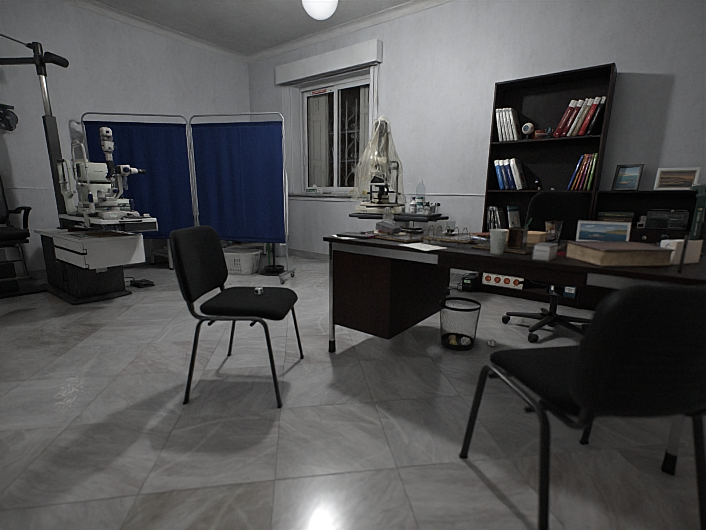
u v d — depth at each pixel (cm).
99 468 140.9
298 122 567.7
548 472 103.1
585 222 178.9
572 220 283.6
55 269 368.3
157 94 497.1
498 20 369.4
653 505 127.9
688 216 290.7
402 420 171.3
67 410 177.0
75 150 436.1
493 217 375.0
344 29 475.2
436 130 424.6
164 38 495.2
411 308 230.7
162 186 437.1
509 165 356.9
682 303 82.4
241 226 433.6
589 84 331.0
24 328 277.8
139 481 134.7
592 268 144.1
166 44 498.0
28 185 408.2
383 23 443.7
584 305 338.5
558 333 280.3
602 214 319.0
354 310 225.4
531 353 130.8
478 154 400.6
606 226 174.9
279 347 248.6
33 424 166.7
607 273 141.4
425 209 332.8
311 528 116.6
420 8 413.3
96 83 443.6
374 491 131.0
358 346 251.6
